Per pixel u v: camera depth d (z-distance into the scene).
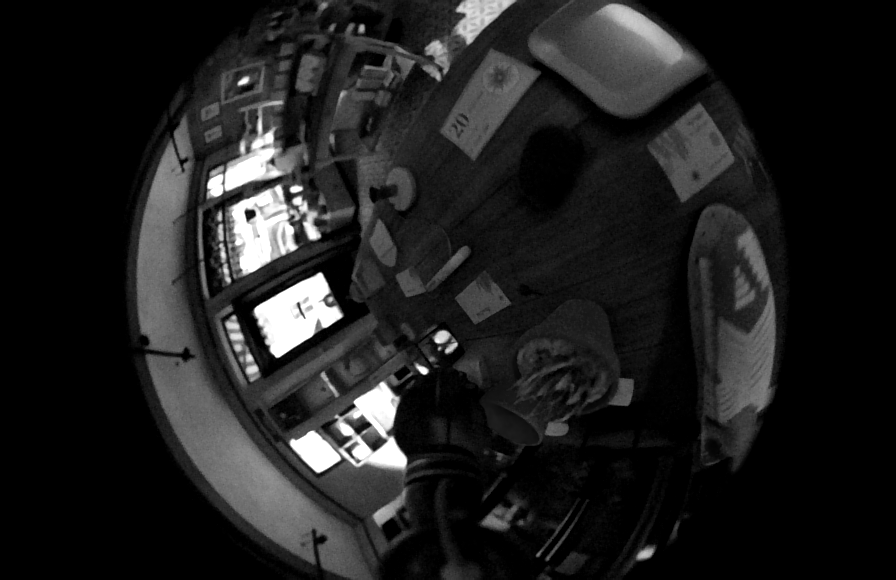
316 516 0.763
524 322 0.247
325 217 2.333
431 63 0.752
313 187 2.191
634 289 0.134
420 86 0.996
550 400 0.136
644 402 0.148
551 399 0.137
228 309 1.418
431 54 0.770
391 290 0.487
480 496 0.068
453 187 0.228
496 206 0.203
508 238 0.211
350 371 0.729
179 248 0.718
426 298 0.385
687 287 0.086
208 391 0.700
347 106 1.638
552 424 0.253
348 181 2.365
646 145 0.076
